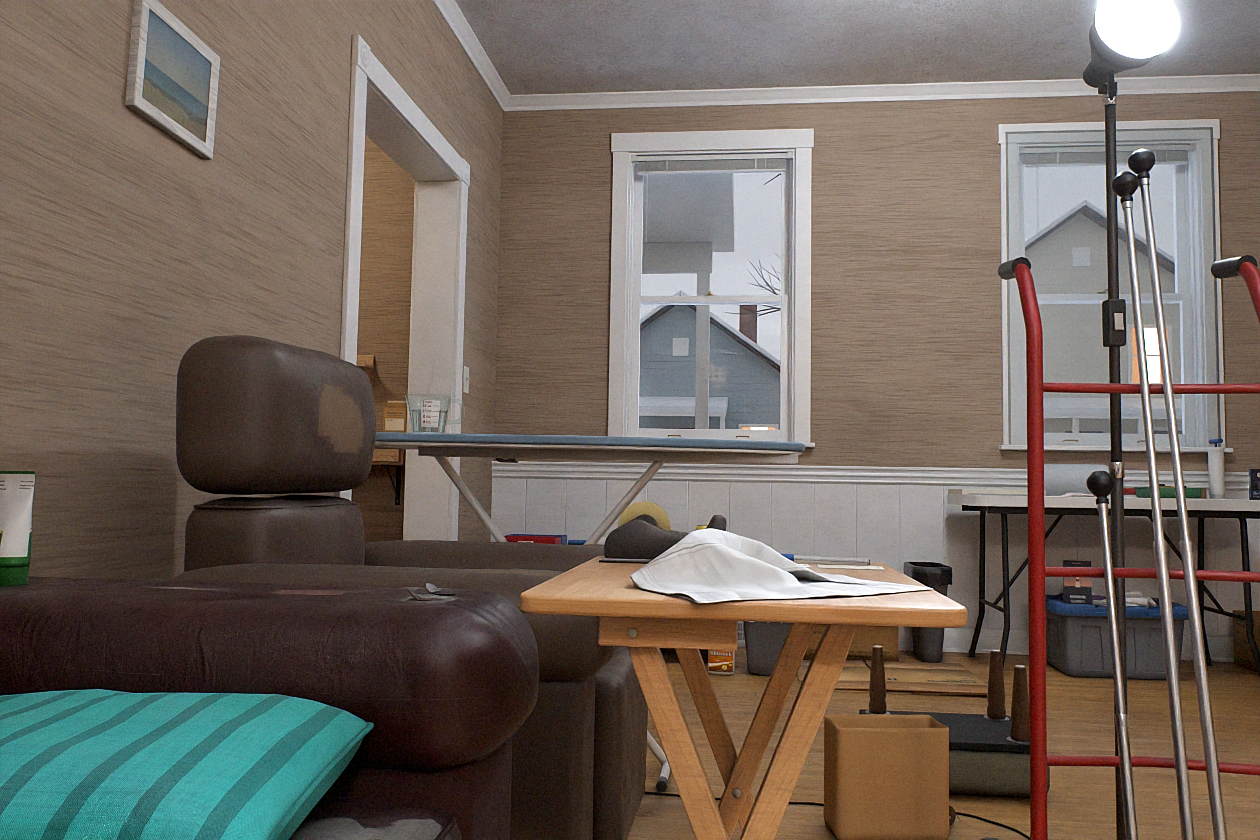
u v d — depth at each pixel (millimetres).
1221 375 4601
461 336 4336
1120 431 1859
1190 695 3727
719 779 2553
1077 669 4053
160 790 646
